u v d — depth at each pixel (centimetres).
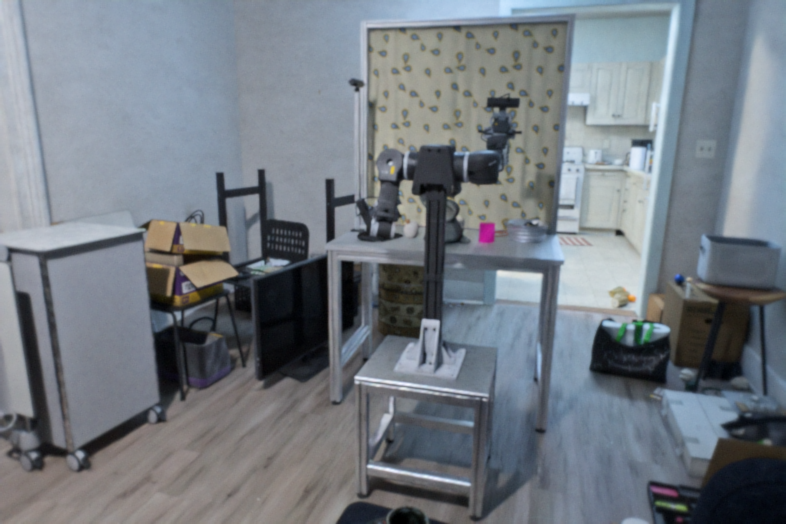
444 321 372.4
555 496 193.4
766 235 280.1
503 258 219.4
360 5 386.5
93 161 292.2
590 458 216.4
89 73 285.4
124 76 309.4
